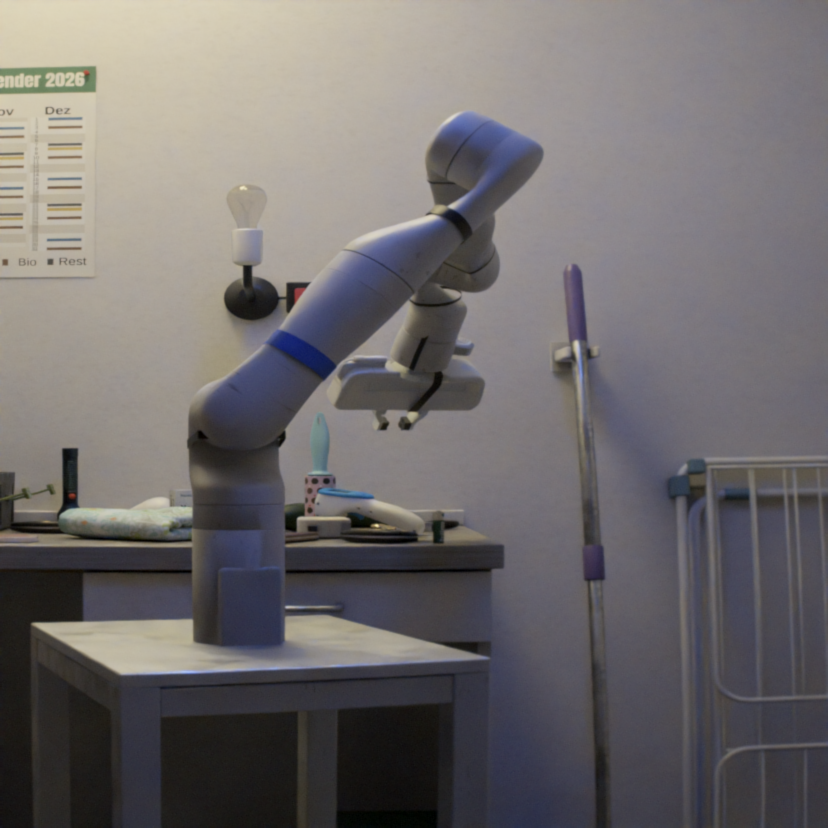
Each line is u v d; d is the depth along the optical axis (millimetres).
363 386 2153
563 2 2688
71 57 2727
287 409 1694
